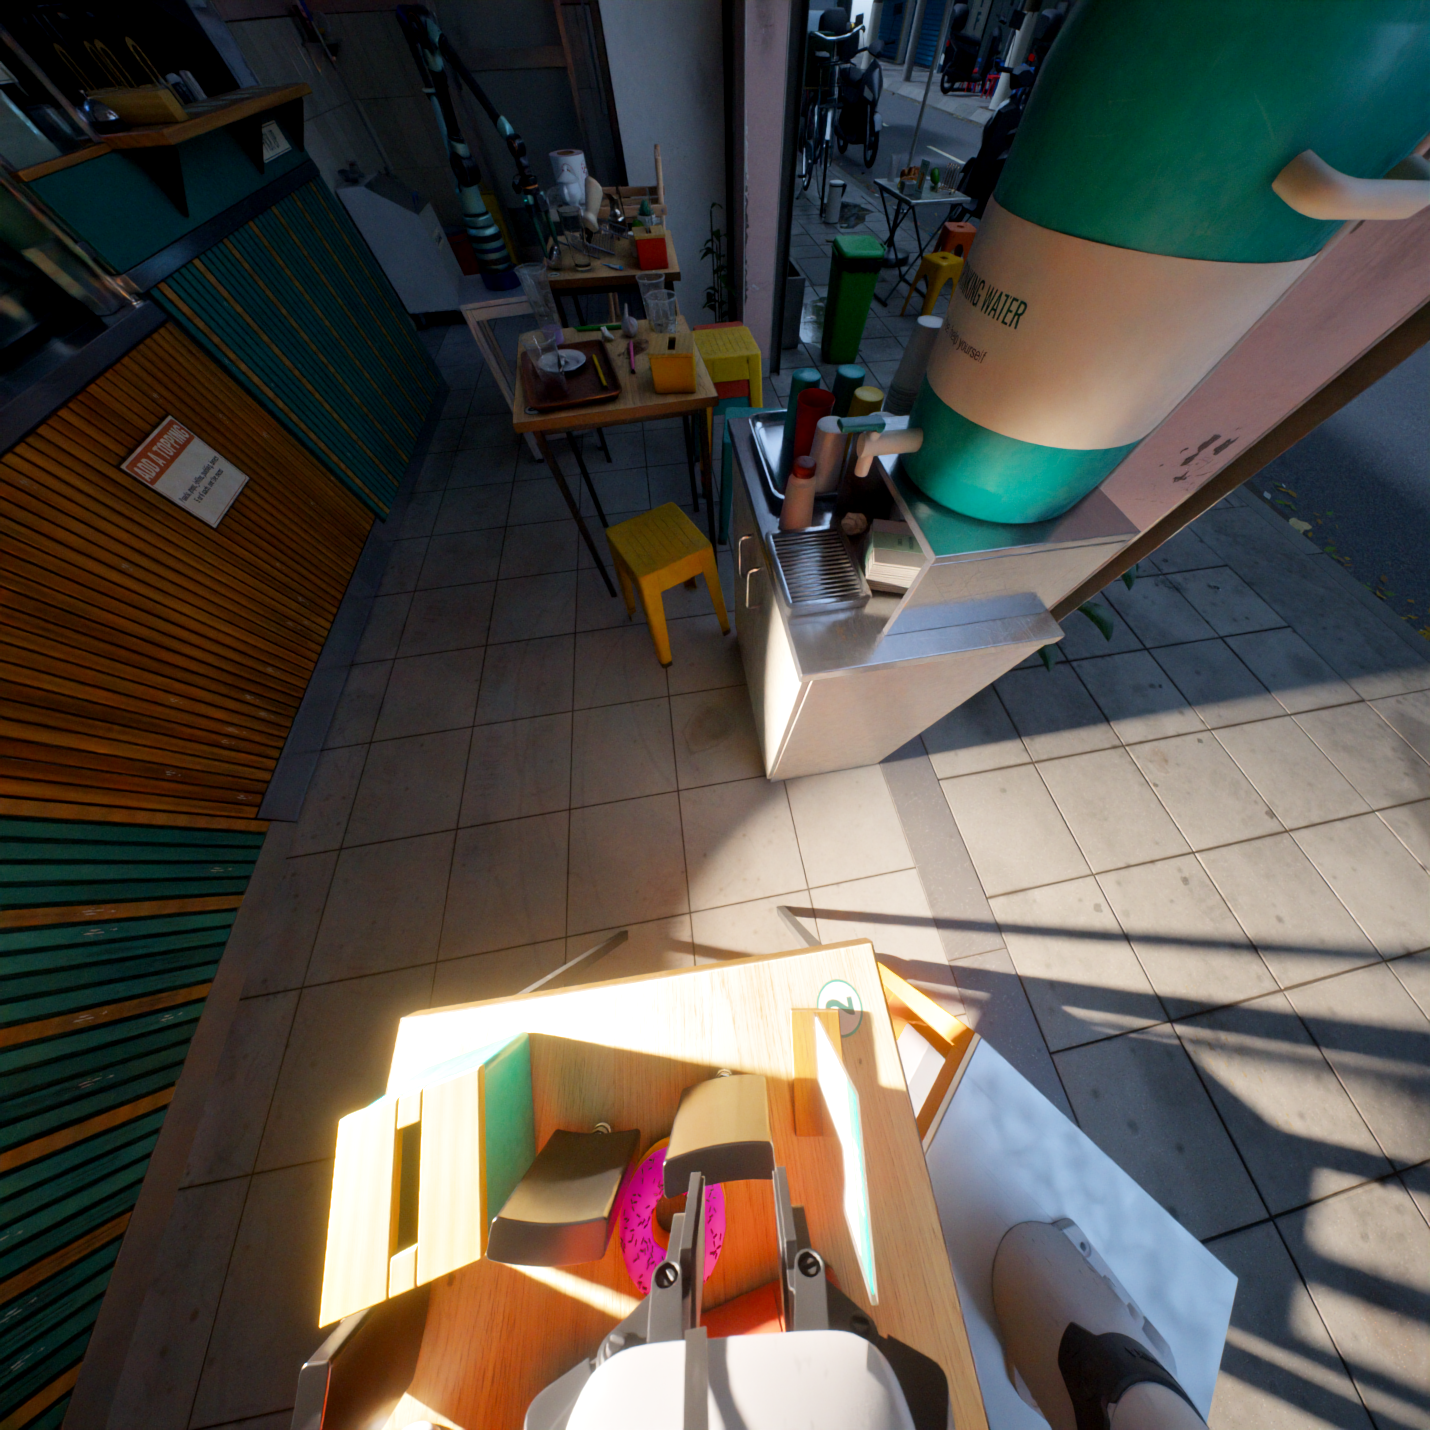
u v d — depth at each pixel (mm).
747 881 1106
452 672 1433
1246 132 181
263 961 1017
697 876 1113
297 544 1302
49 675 759
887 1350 110
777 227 1862
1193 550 1730
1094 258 235
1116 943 1032
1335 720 1339
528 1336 306
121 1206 740
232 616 1087
